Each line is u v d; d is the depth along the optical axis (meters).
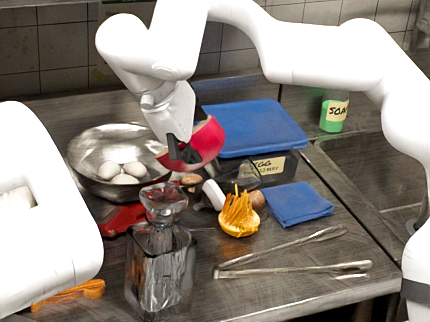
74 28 1.686
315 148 1.953
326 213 1.719
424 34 2.108
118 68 1.188
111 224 1.565
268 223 1.686
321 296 1.521
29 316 1.403
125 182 1.683
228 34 1.853
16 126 0.797
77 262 0.774
